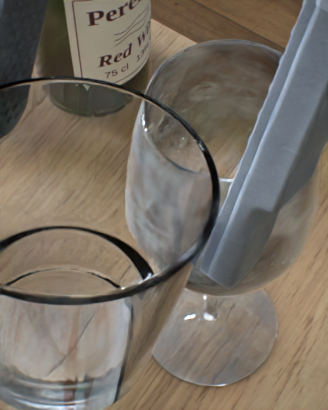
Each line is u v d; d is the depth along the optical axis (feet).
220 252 0.898
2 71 0.973
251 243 0.893
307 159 0.841
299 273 1.800
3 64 0.964
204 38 5.288
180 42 2.082
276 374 1.700
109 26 1.711
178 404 1.672
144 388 1.687
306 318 1.754
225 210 0.877
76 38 1.724
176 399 1.677
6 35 0.943
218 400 1.676
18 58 0.987
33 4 0.953
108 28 1.715
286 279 1.794
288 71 0.784
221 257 0.899
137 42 1.810
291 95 0.789
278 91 0.797
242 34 5.302
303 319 1.753
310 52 0.764
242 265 0.906
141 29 1.795
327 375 1.699
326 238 1.838
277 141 0.814
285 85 0.789
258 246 0.923
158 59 2.058
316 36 0.755
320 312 1.760
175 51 2.070
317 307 1.765
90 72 1.812
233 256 0.894
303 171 0.860
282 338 1.734
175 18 5.361
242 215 0.867
